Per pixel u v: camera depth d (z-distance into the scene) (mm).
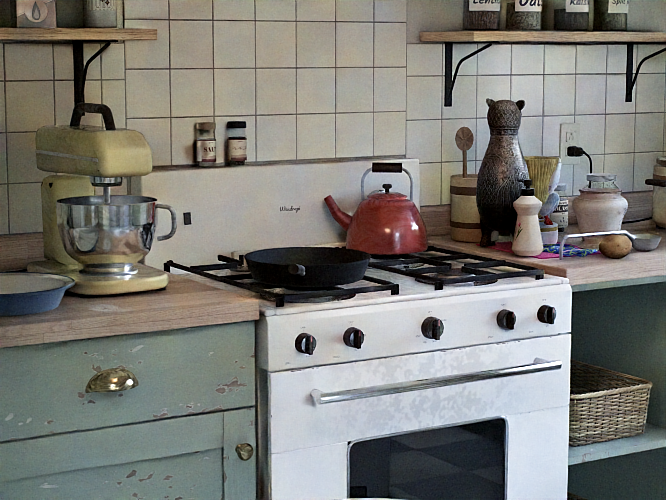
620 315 3639
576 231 3818
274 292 3038
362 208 3380
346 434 2885
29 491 2606
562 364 3159
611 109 4015
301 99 3498
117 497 2699
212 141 3320
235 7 3376
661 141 4126
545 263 3253
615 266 3244
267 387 2830
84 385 2628
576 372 3688
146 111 3291
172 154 3337
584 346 3765
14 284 2798
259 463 2841
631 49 4025
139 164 2802
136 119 3281
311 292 2848
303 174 3446
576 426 3345
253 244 3388
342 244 3500
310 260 3112
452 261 3487
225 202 3343
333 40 3524
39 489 2616
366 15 3564
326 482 2874
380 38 3593
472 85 3757
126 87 3259
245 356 2796
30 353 2567
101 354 2638
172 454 2739
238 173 3355
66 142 2882
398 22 3617
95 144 2778
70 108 3196
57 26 3164
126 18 3239
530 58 3845
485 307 3034
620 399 3398
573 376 3698
